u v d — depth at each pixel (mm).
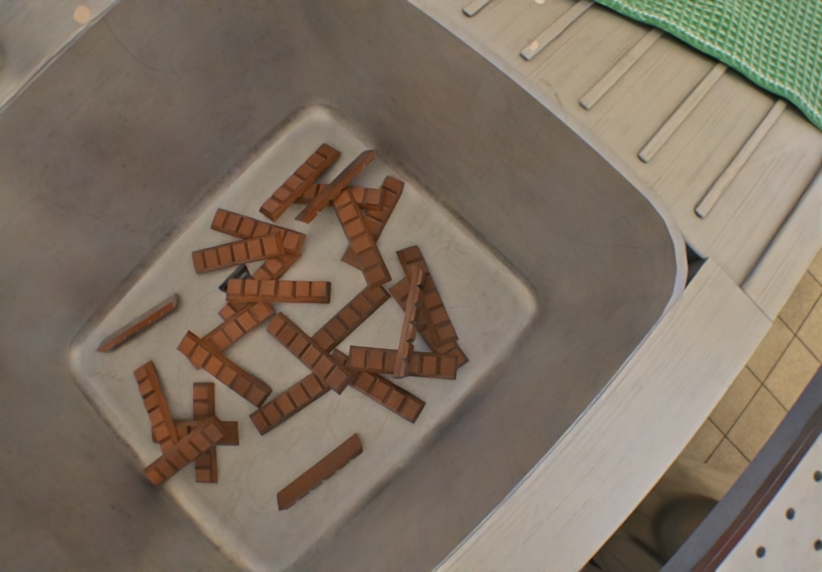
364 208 518
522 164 325
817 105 253
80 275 437
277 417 485
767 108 256
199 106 404
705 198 244
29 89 257
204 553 445
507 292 516
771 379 1110
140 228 468
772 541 354
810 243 237
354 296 516
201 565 425
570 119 247
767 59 256
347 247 521
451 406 494
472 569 214
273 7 367
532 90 250
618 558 784
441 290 517
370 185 533
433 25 264
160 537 411
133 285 511
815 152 252
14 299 378
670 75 258
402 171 524
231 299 489
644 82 257
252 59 411
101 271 462
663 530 682
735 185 248
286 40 414
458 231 521
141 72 322
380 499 461
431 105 358
